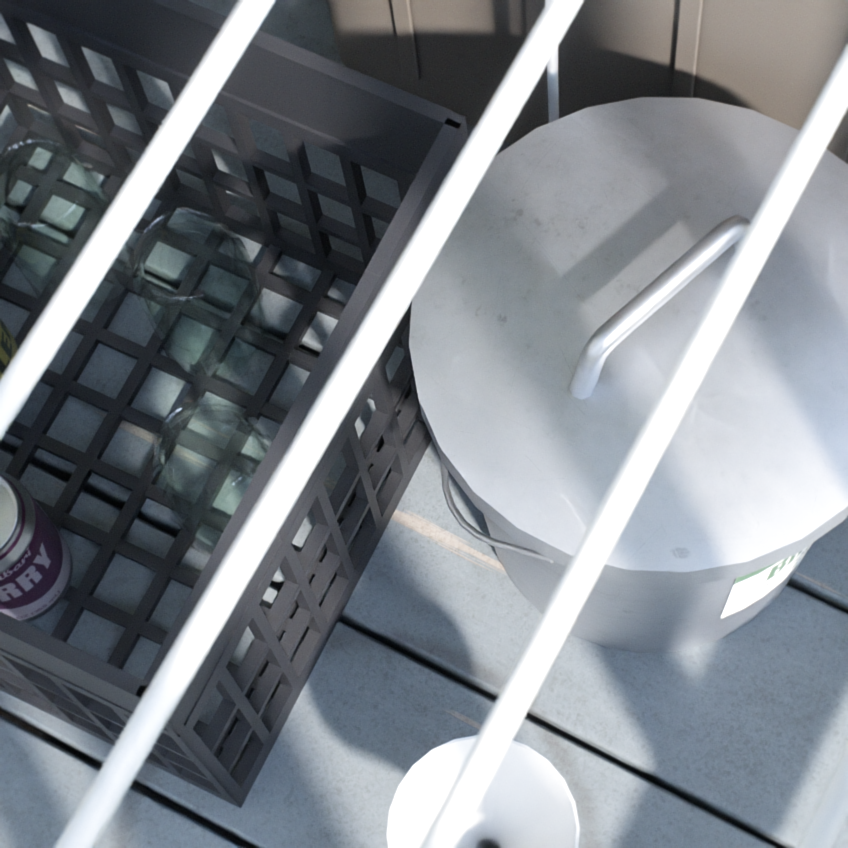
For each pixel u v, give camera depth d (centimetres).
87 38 119.4
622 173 106.2
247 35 51.6
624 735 124.5
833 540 127.5
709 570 100.6
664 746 124.1
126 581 129.7
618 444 101.3
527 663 45.1
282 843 123.8
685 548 100.4
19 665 112.7
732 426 101.2
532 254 104.9
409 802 113.2
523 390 102.7
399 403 131.5
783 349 102.3
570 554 100.9
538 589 120.4
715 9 108.6
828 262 104.0
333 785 124.7
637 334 103.0
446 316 105.0
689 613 115.6
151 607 128.2
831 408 101.6
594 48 118.5
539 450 101.9
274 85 113.5
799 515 100.6
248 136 122.3
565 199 106.0
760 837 124.1
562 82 124.0
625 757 124.2
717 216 104.9
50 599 126.0
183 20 111.0
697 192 105.4
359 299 104.3
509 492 101.9
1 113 133.4
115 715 113.7
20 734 127.0
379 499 127.8
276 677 119.5
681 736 124.2
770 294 103.3
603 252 104.6
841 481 101.0
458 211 49.4
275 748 125.6
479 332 104.2
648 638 121.6
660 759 123.9
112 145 133.0
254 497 101.3
